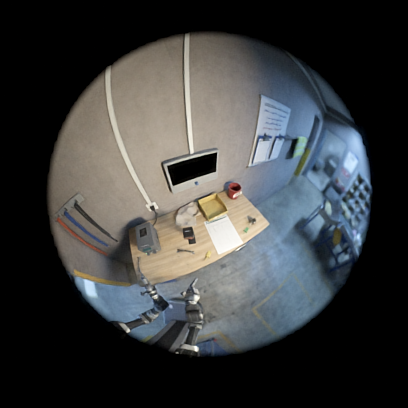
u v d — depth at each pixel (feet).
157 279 1.750
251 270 4.157
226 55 0.760
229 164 2.963
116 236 2.495
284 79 1.345
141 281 1.629
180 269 1.990
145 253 2.161
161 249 2.291
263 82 1.420
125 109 0.941
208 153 2.209
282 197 7.403
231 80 1.277
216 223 2.840
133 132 1.288
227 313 2.663
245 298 3.158
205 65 0.901
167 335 0.814
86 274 1.040
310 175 9.975
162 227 2.719
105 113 0.755
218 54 0.725
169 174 2.084
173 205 2.966
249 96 1.675
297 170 9.151
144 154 1.663
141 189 2.044
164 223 2.808
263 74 1.222
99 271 1.811
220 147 2.417
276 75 1.238
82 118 0.468
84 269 1.090
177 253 2.256
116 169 1.494
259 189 5.281
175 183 2.313
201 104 1.509
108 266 2.536
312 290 2.250
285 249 4.657
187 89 1.163
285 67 0.933
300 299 2.202
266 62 0.892
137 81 0.697
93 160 1.073
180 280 3.871
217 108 1.685
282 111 2.274
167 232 2.626
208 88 1.305
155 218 2.905
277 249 4.745
